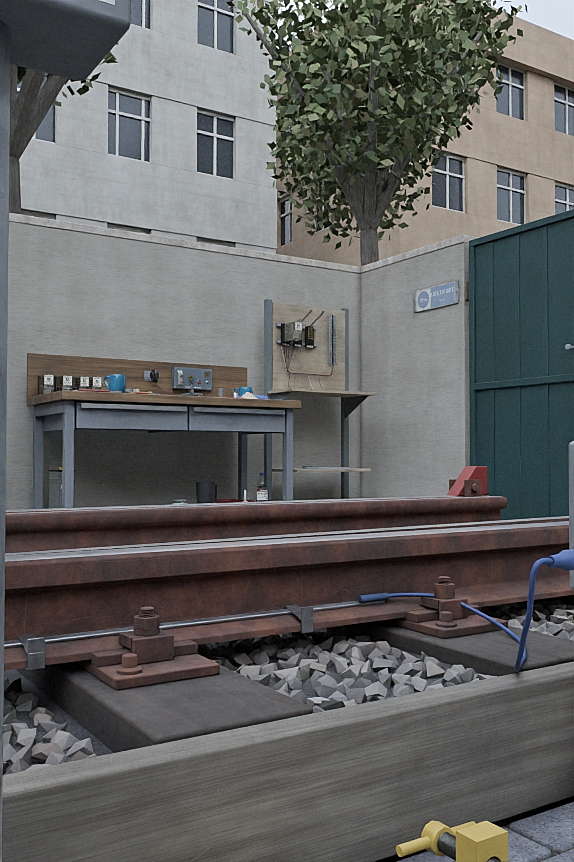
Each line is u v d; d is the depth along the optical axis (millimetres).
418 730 1016
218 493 5334
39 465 4551
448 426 5190
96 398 4138
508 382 4777
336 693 1169
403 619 1534
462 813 1051
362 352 5950
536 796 1124
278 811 906
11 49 653
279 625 1393
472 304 5031
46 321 4766
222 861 868
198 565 1339
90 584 1253
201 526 2421
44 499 4736
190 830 850
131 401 4237
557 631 1608
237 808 879
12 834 755
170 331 5180
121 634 1240
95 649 1221
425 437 5368
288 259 5657
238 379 5297
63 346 4815
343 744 955
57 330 4799
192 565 1333
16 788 765
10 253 4666
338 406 5859
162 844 833
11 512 2229
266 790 899
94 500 4893
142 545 1381
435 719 1031
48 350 4768
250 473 5464
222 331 5377
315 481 5739
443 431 5227
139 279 5077
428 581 1636
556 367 4511
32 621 1222
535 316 4640
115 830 807
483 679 1252
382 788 984
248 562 1388
